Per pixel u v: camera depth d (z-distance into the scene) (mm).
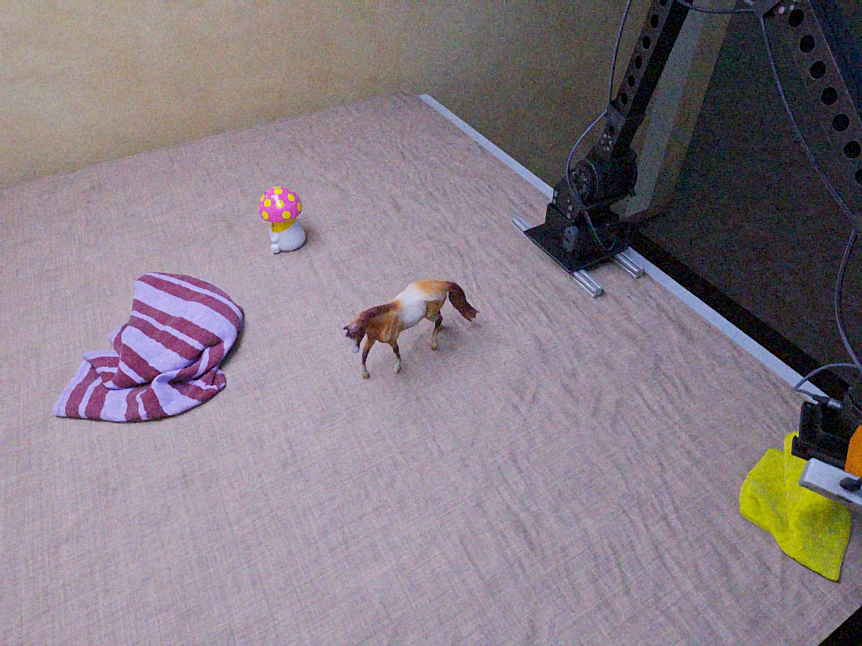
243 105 1406
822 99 507
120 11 1161
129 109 1283
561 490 683
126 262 1015
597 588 600
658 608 585
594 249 965
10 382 815
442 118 1425
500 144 1919
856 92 486
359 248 1037
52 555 632
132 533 650
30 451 731
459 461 713
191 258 1022
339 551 632
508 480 693
